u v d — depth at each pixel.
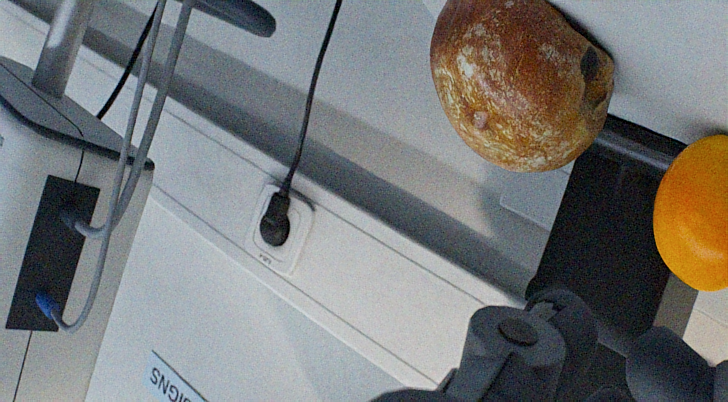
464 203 0.741
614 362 0.442
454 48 0.280
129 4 1.055
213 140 0.842
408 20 0.807
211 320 0.880
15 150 0.376
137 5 1.045
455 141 0.757
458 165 0.751
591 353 0.117
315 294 0.742
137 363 0.933
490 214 0.725
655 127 0.342
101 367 0.968
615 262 0.368
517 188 0.698
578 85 0.266
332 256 0.739
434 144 0.768
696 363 0.105
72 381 0.470
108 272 0.471
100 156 0.433
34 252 0.403
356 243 0.728
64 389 0.464
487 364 0.096
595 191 0.385
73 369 0.467
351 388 0.771
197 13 0.975
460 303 0.664
